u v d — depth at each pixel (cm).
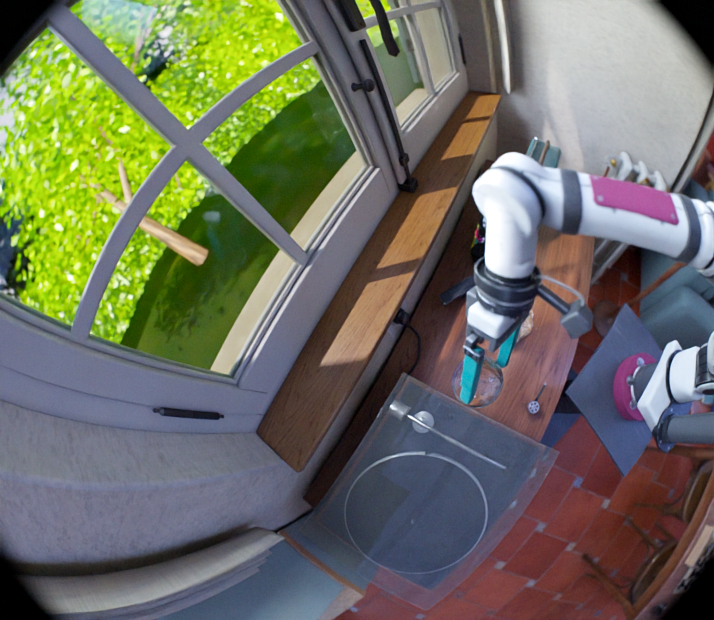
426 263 62.1
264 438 45.8
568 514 69.6
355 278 51.4
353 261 53.0
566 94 45.1
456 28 40.7
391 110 35.8
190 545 25.1
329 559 51.2
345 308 49.7
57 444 10.0
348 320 48.5
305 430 43.5
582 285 48.9
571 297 49.4
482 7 29.1
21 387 7.9
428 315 62.9
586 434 83.9
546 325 50.4
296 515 65.4
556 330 48.9
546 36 28.9
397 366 61.2
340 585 41.2
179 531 22.3
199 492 24.7
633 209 8.5
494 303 20.8
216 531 30.7
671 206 6.1
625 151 43.6
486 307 21.7
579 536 58.9
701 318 31.1
